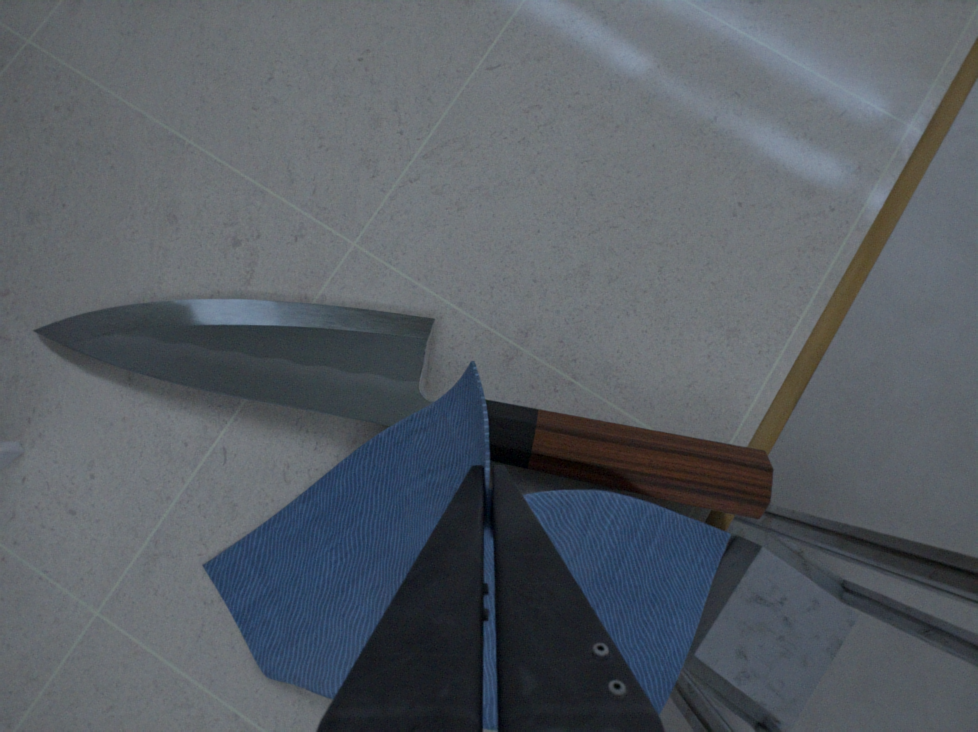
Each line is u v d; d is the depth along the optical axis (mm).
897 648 1148
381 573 219
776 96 251
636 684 82
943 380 1226
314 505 223
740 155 247
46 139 246
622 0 257
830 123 249
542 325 235
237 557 220
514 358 233
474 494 143
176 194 243
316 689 204
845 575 1168
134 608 219
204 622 218
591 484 226
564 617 96
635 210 243
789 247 241
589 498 188
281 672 208
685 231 241
